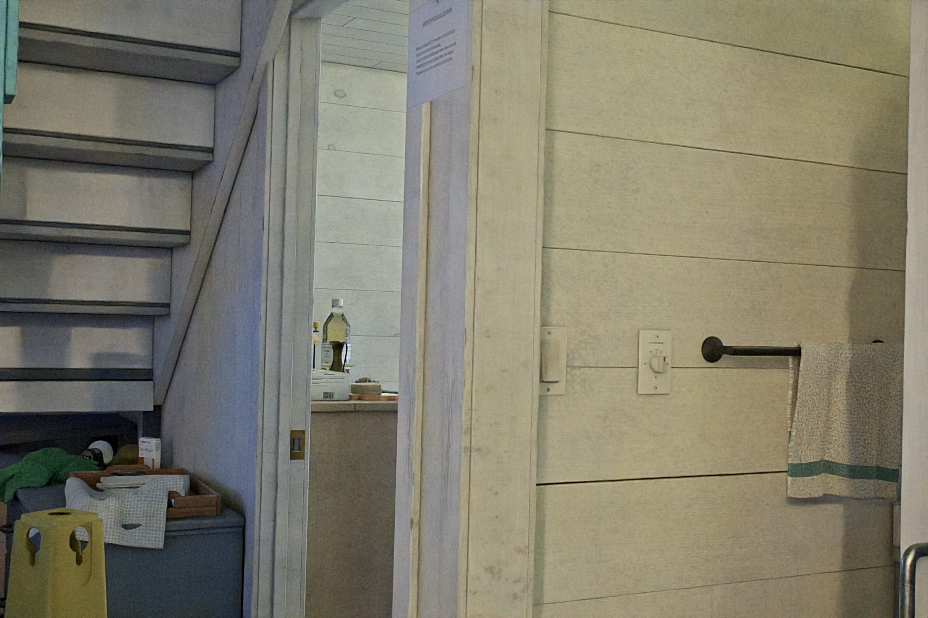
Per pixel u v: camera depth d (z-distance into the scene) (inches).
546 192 71.79
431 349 69.22
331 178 183.49
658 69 76.06
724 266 78.72
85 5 98.89
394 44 170.69
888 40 86.58
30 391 129.56
